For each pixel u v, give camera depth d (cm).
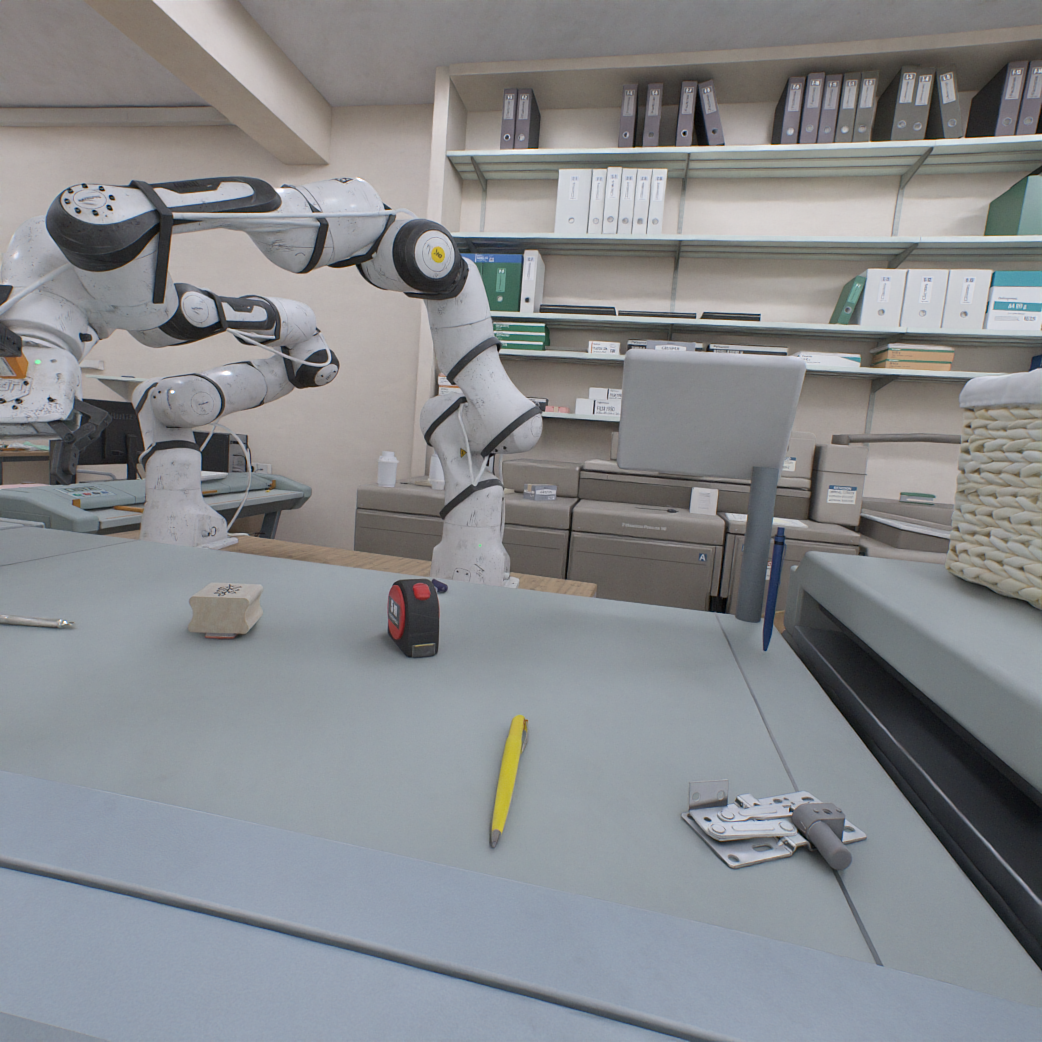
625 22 290.7
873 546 233.3
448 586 83.8
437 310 101.5
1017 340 304.0
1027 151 295.2
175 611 64.5
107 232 65.5
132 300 73.1
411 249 87.5
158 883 24.7
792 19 281.9
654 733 45.3
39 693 44.3
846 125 301.7
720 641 68.5
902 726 49.2
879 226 331.4
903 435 259.1
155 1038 18.8
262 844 27.8
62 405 65.6
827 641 70.7
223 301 114.7
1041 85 285.5
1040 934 30.5
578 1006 21.0
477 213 374.8
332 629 62.8
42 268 70.6
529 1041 19.4
